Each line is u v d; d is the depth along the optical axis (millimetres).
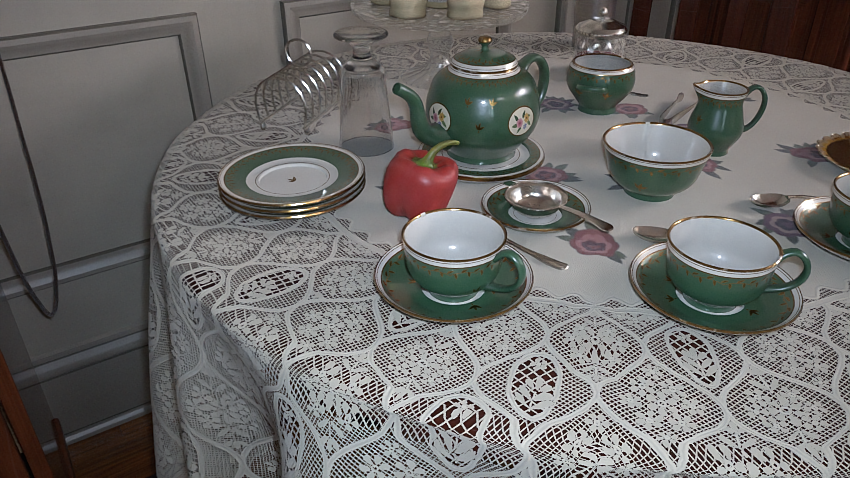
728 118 851
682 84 1136
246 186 759
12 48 1104
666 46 1329
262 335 570
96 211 1305
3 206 1210
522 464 473
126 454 1429
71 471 1268
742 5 1550
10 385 869
